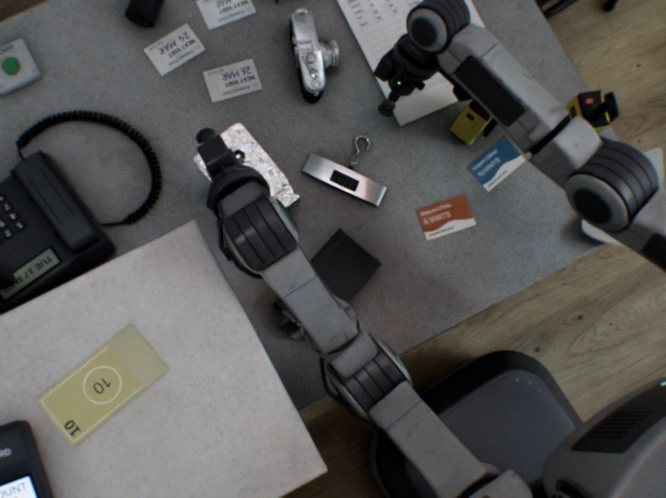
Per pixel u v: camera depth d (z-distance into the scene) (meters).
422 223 1.461
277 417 1.029
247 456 1.018
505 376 1.912
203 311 1.044
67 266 1.328
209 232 1.428
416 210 1.464
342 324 1.097
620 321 2.229
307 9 1.432
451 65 1.188
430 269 1.448
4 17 2.236
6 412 1.003
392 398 1.150
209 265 1.055
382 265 1.443
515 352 2.003
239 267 1.002
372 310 1.427
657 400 1.062
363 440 2.118
